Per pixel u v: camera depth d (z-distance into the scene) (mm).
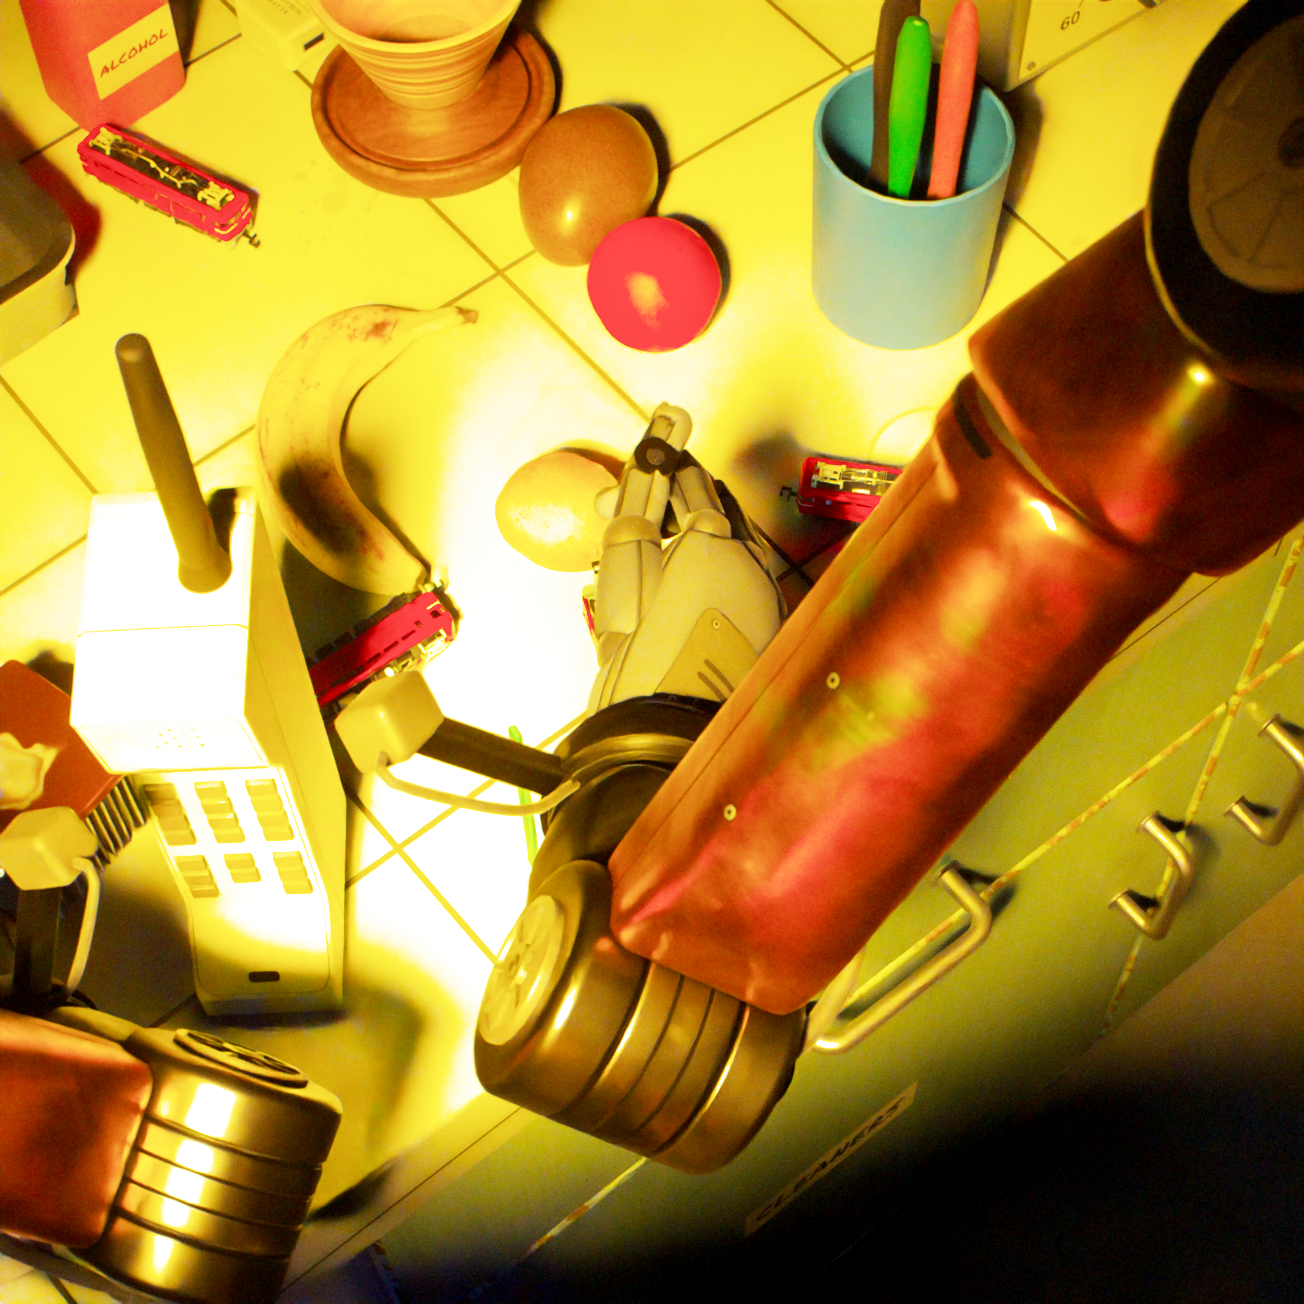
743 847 567
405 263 1011
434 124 1004
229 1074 659
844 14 1089
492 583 953
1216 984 1837
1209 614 1091
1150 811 1294
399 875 900
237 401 977
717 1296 1449
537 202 975
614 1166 1088
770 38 1080
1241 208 449
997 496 512
